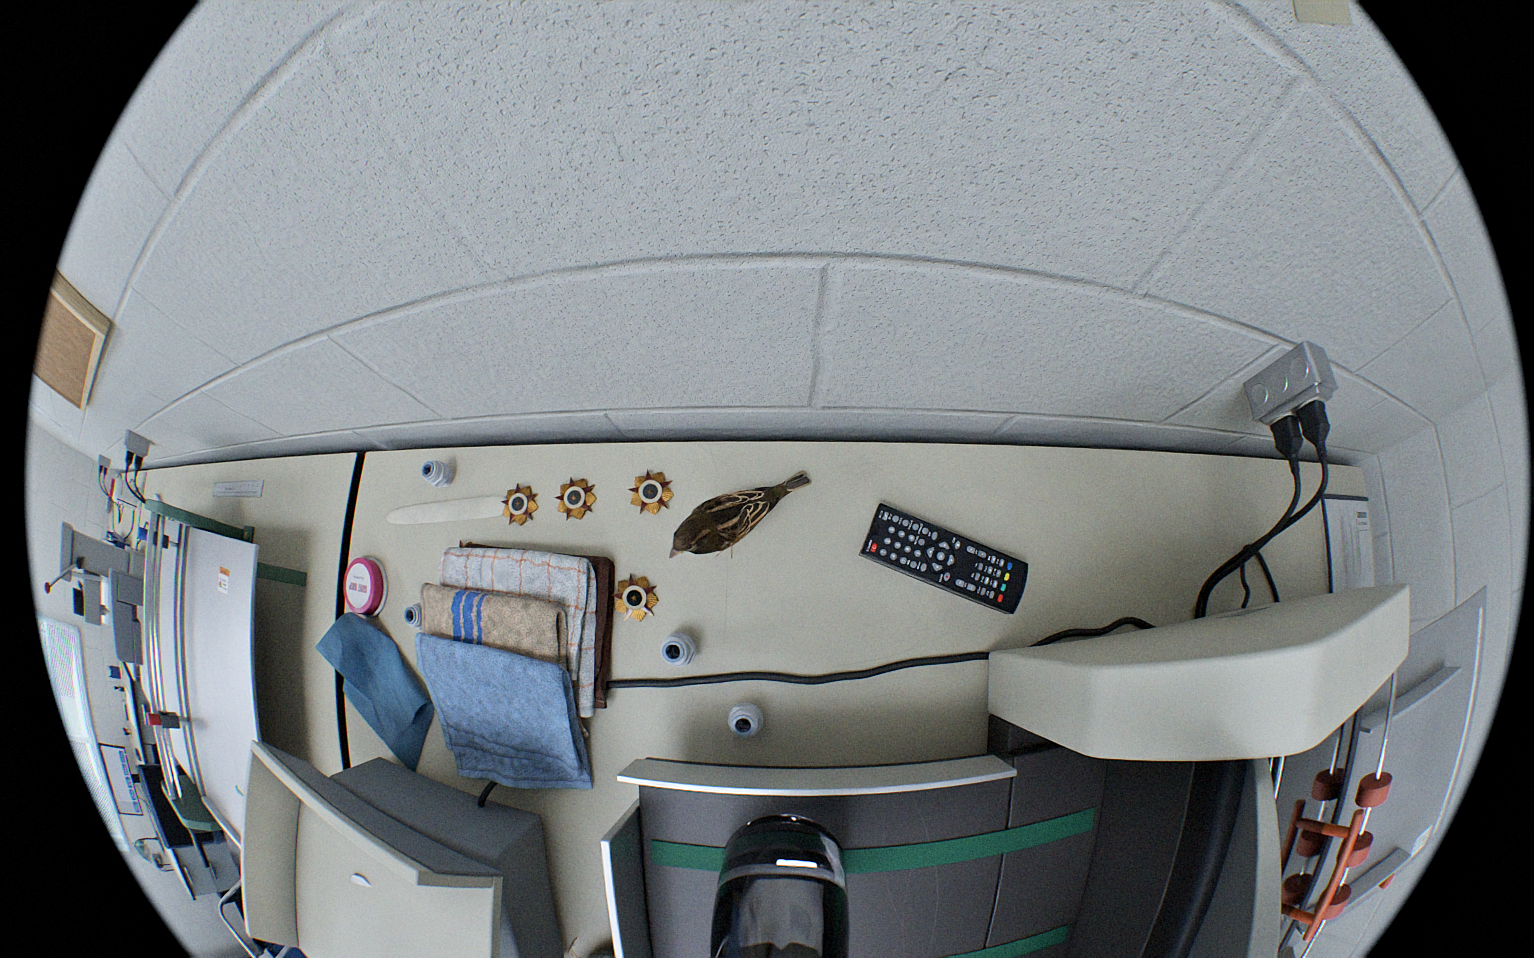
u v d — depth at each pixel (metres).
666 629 0.415
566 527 0.442
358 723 0.380
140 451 0.329
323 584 0.429
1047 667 0.281
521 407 0.426
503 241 0.210
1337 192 0.079
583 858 0.350
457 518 0.445
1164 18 0.064
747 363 0.357
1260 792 0.101
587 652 0.383
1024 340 0.304
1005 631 0.403
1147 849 0.207
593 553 0.435
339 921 0.148
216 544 0.324
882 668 0.394
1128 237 0.188
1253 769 0.126
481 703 0.355
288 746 0.359
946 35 0.108
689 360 0.352
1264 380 0.272
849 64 0.126
